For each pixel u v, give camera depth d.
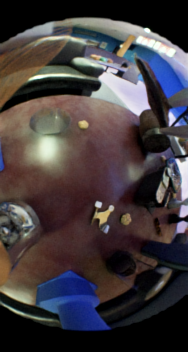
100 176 0.252
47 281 0.127
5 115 0.215
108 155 0.279
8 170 0.186
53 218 0.192
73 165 0.239
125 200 0.255
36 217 0.174
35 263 0.142
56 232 0.184
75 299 0.075
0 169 0.175
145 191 0.240
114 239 0.215
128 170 0.287
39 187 0.201
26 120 0.234
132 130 0.358
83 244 0.192
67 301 0.067
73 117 0.285
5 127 0.207
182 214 1.165
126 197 0.259
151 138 0.269
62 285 0.112
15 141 0.209
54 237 0.179
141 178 0.296
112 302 0.222
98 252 0.194
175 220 0.264
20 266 0.123
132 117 0.397
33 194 0.193
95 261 0.183
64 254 0.172
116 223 0.229
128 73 2.055
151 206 0.271
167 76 2.820
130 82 2.474
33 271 0.130
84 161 0.251
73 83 0.639
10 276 0.093
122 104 1.396
